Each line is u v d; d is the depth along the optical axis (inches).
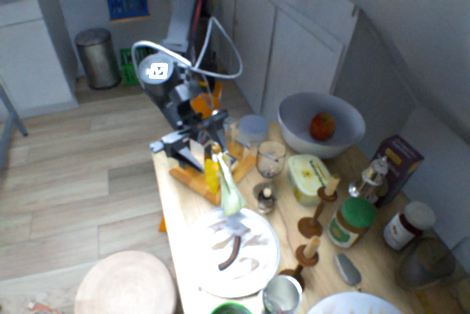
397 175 23.57
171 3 89.12
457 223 52.32
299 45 55.30
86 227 56.18
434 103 45.62
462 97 30.82
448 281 21.71
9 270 48.60
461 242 51.86
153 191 63.19
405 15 25.87
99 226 56.54
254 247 23.56
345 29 40.32
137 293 31.60
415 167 23.11
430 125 54.91
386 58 44.25
